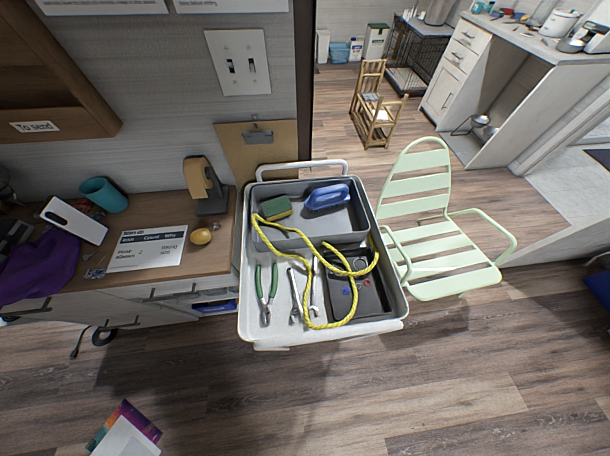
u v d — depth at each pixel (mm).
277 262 584
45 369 1119
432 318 1286
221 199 661
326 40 3152
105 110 453
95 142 533
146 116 495
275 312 511
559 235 1055
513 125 1646
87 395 1062
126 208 661
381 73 2107
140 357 1155
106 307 740
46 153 542
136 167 613
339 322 455
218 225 615
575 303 1348
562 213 1756
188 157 607
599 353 1195
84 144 534
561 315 1306
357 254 597
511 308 1325
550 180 1973
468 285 976
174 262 562
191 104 486
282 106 516
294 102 512
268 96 492
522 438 996
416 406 1056
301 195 713
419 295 949
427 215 1725
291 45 416
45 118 419
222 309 1138
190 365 1138
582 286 1411
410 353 1182
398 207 1188
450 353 1185
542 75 1733
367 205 634
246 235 595
